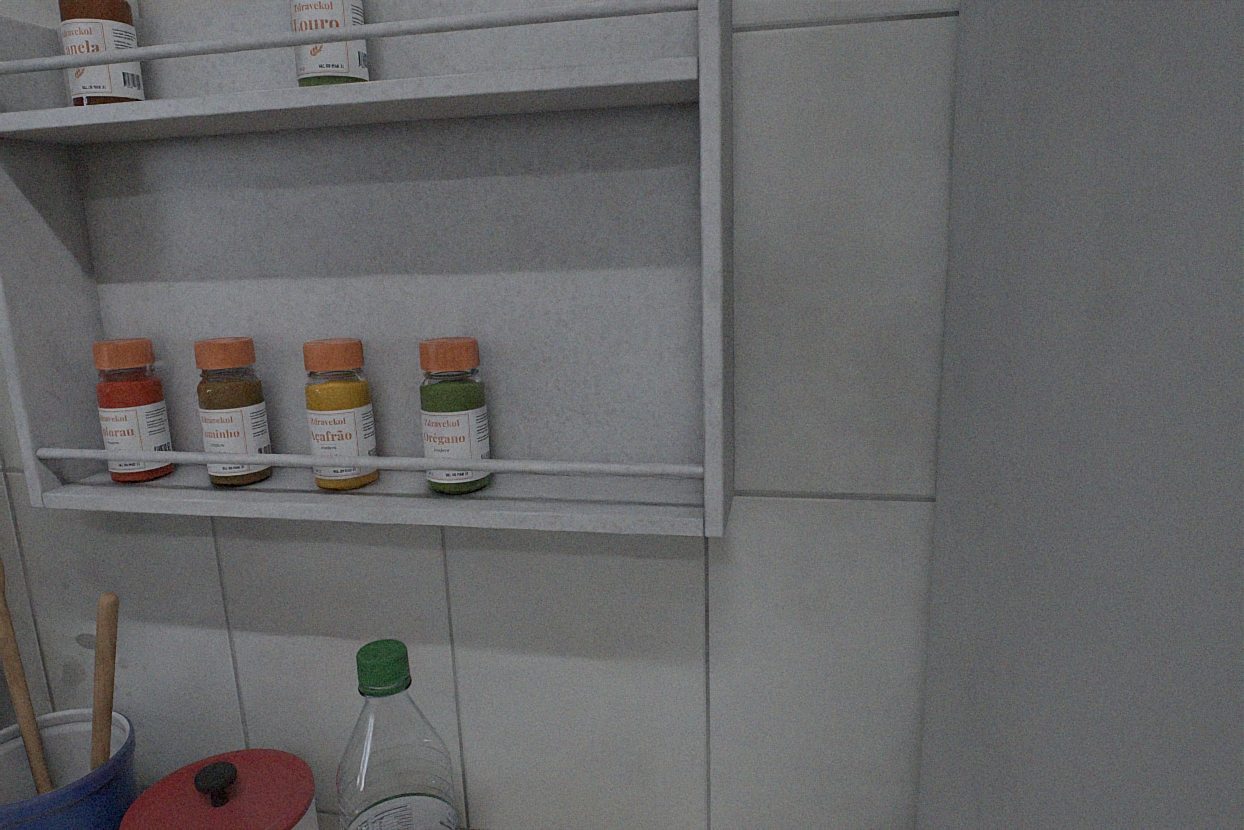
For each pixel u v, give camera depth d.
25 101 0.574
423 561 0.639
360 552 0.649
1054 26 0.296
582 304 0.564
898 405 0.543
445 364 0.535
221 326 0.623
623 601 0.613
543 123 0.542
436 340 0.553
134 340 0.604
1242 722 0.166
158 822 0.573
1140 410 0.219
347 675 0.677
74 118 0.520
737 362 0.557
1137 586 0.219
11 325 0.567
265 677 0.695
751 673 0.605
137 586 0.701
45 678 0.746
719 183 0.451
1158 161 0.209
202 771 0.585
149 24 0.582
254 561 0.671
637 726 0.634
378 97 0.478
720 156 0.448
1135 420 0.222
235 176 0.594
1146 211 0.217
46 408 0.595
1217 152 0.180
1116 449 0.235
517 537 0.619
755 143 0.525
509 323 0.577
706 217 0.456
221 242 0.608
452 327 0.586
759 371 0.556
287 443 0.634
